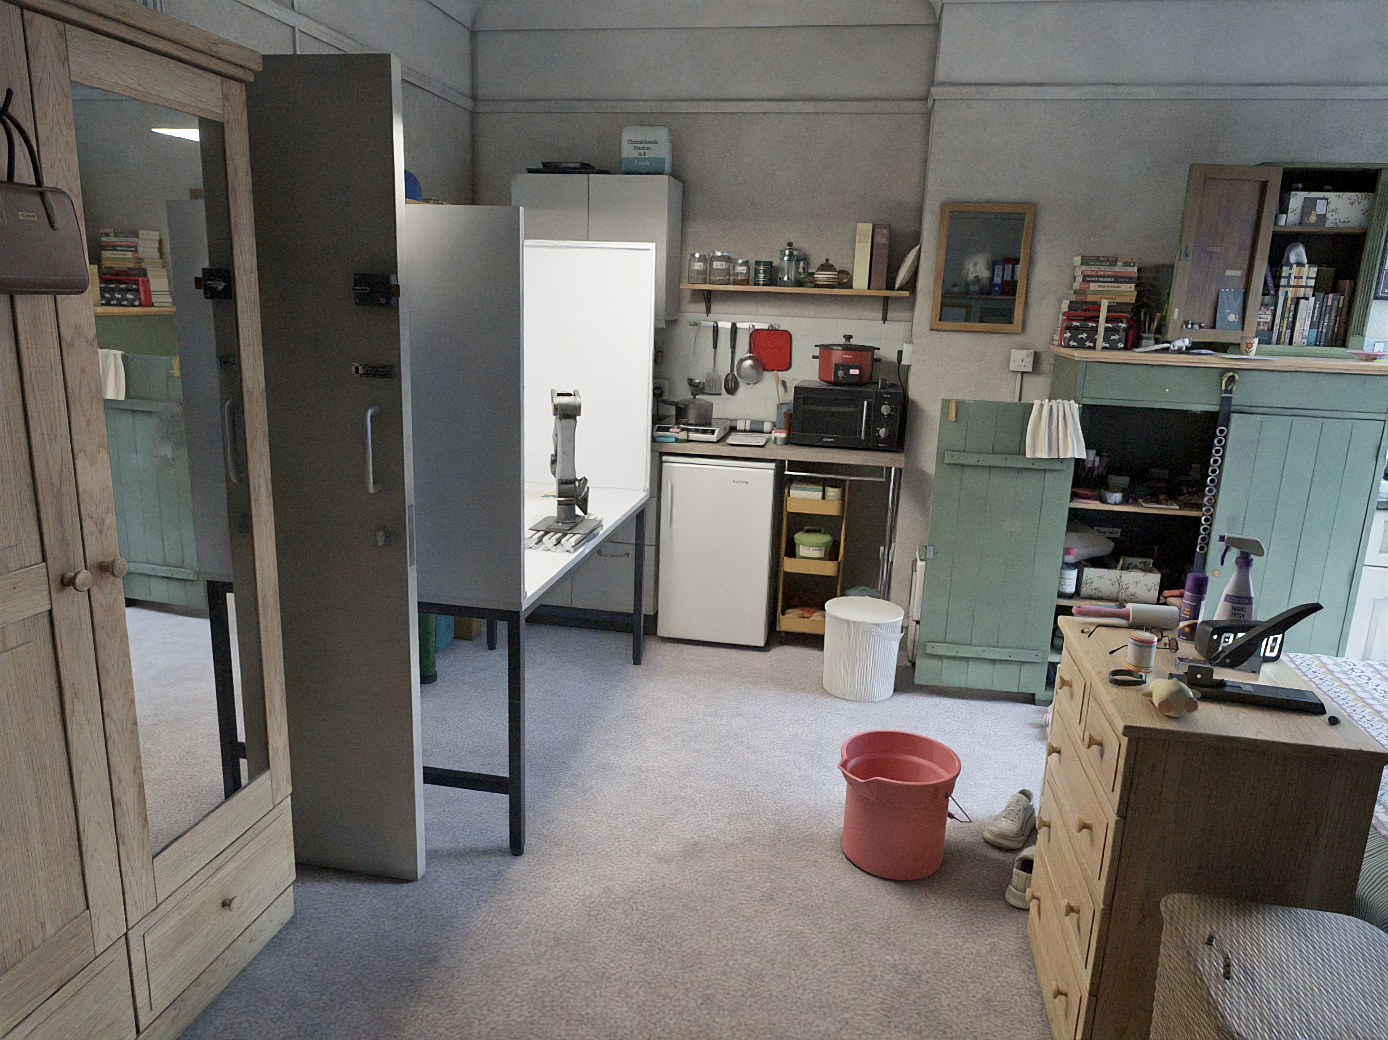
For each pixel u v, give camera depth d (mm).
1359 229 3429
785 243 4258
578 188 4073
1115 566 3704
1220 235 3441
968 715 3596
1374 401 3243
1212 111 3581
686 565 4108
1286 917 1563
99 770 1671
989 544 3553
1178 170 3645
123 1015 1780
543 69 4291
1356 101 3487
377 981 2116
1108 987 1765
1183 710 1651
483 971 2159
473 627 4162
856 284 4038
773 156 4187
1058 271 3804
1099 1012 1779
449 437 2348
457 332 2284
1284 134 3553
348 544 2285
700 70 4166
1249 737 1606
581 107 4281
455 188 4283
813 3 3975
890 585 4366
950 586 3607
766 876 2552
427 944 2241
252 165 2120
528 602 2463
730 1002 2092
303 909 2349
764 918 2379
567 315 3732
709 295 4367
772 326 4331
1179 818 1669
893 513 3932
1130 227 3720
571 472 2996
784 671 3954
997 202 3791
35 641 1525
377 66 2019
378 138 2052
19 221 1335
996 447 3470
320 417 2225
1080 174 3712
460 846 2637
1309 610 1695
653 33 4169
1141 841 1692
